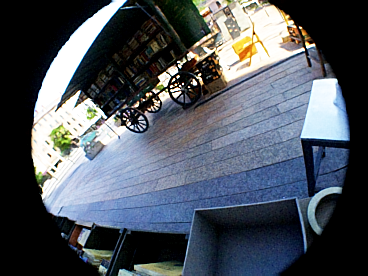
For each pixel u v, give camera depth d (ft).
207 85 10.350
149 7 7.298
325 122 1.547
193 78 10.213
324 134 1.463
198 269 0.742
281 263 0.680
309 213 0.730
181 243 2.102
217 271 0.857
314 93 1.966
